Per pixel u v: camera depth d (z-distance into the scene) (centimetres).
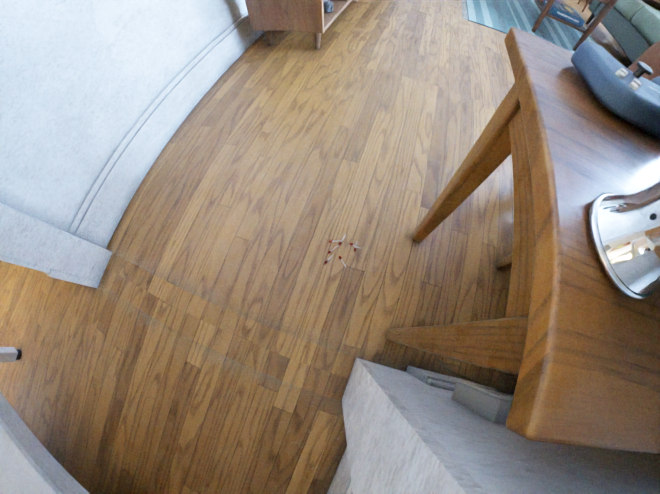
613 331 8.3
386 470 15.8
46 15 29.5
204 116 89.8
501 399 21.9
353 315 63.5
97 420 54.4
